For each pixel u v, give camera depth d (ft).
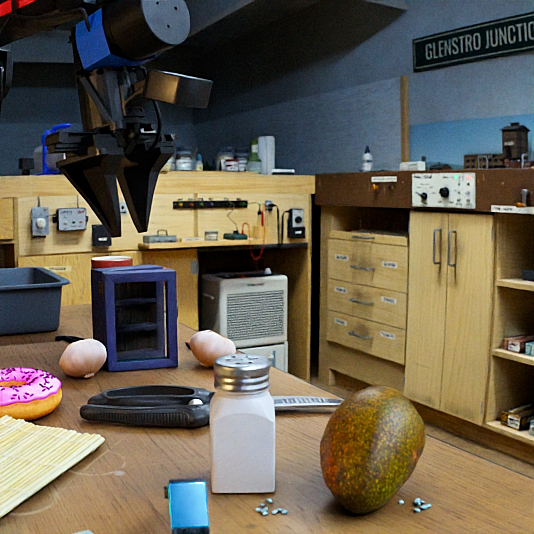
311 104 14.060
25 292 3.131
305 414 2.050
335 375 10.738
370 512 1.363
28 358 2.695
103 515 1.331
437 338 8.274
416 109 11.196
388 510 1.368
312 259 14.316
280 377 2.485
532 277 7.190
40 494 1.409
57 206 8.610
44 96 17.900
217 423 1.439
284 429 1.914
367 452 1.330
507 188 7.013
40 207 8.350
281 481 1.542
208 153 19.041
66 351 2.377
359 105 12.547
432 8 10.534
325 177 10.277
